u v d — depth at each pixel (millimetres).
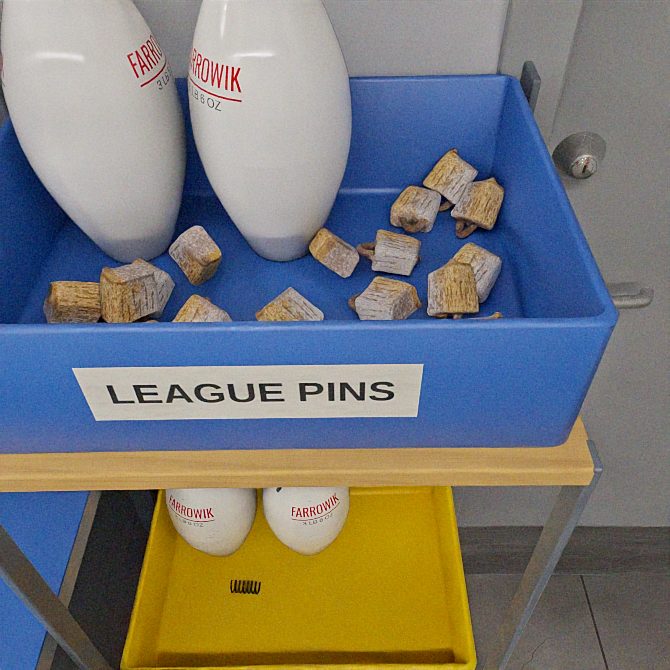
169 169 495
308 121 445
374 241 583
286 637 888
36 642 628
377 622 900
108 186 473
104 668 744
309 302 491
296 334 356
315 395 394
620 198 807
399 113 578
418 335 357
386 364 374
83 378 381
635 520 1386
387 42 577
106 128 444
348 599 922
